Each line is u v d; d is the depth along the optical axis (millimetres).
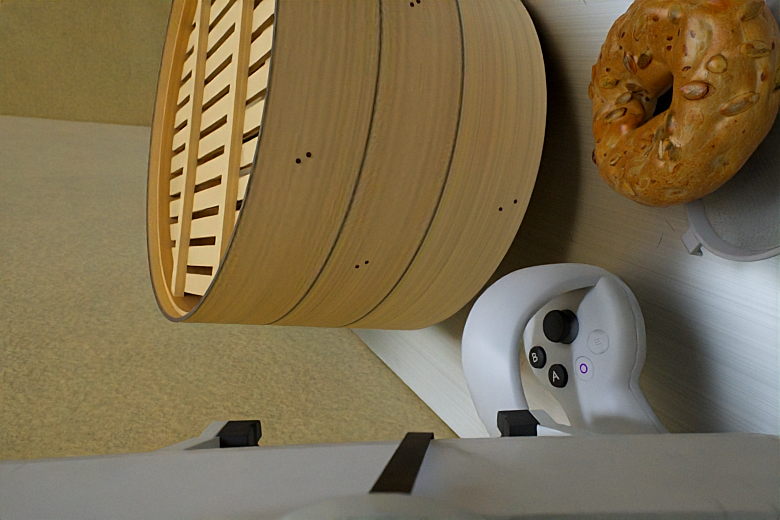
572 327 256
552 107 322
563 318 255
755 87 194
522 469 113
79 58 1843
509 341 212
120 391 434
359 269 285
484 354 215
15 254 682
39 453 362
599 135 263
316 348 536
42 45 1788
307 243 260
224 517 98
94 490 111
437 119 267
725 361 246
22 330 508
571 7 307
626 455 119
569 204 315
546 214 330
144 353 492
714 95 197
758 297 233
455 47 274
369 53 245
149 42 1921
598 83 263
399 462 102
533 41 314
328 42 233
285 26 223
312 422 422
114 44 1875
